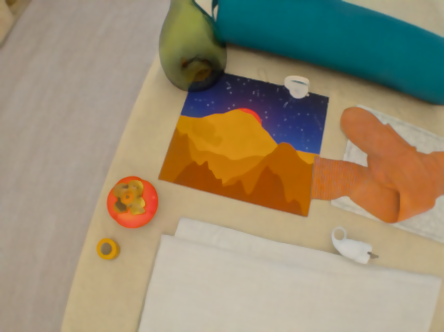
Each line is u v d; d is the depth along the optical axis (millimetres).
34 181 1199
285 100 596
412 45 505
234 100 597
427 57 502
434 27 667
